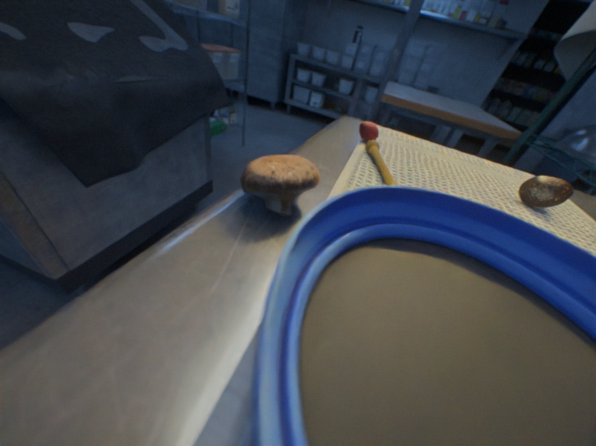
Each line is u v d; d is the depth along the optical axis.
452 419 0.073
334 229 0.119
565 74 0.681
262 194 0.136
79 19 0.625
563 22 3.542
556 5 3.475
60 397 0.064
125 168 0.697
